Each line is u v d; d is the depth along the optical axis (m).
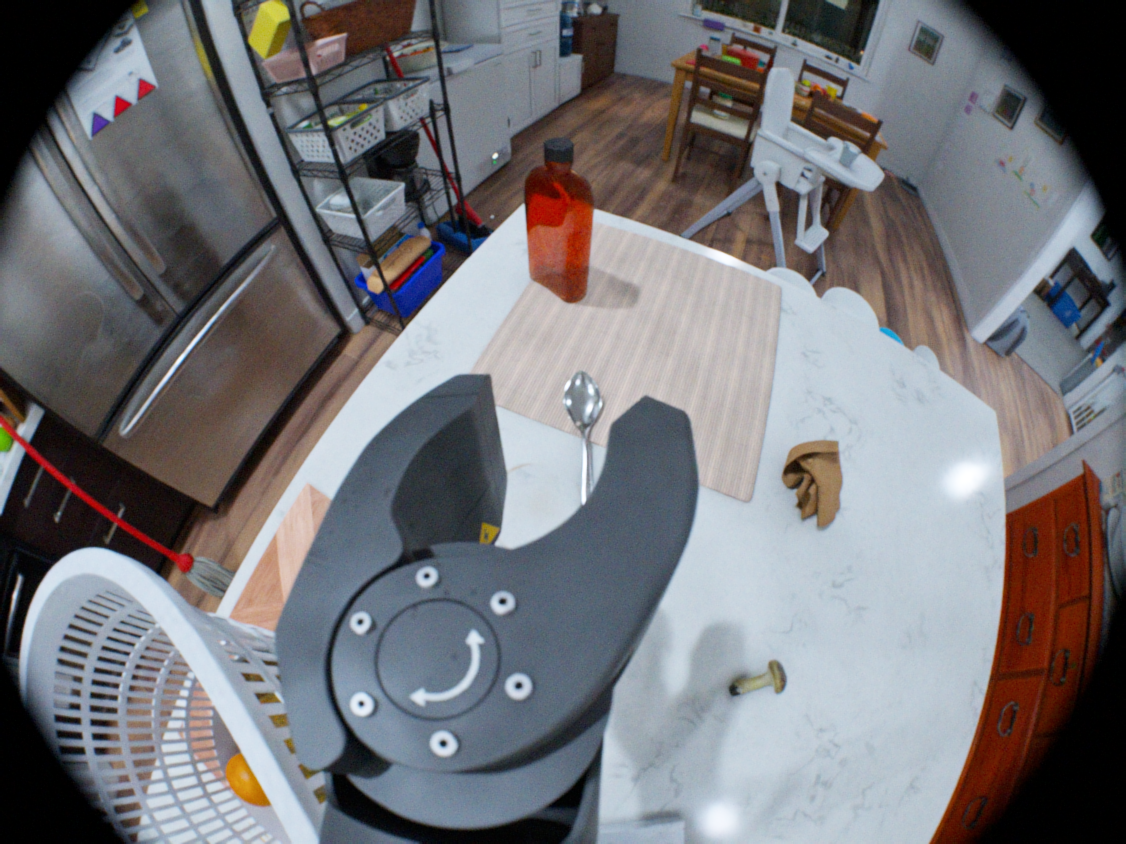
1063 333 2.040
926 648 0.317
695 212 2.129
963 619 0.324
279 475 1.393
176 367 0.862
